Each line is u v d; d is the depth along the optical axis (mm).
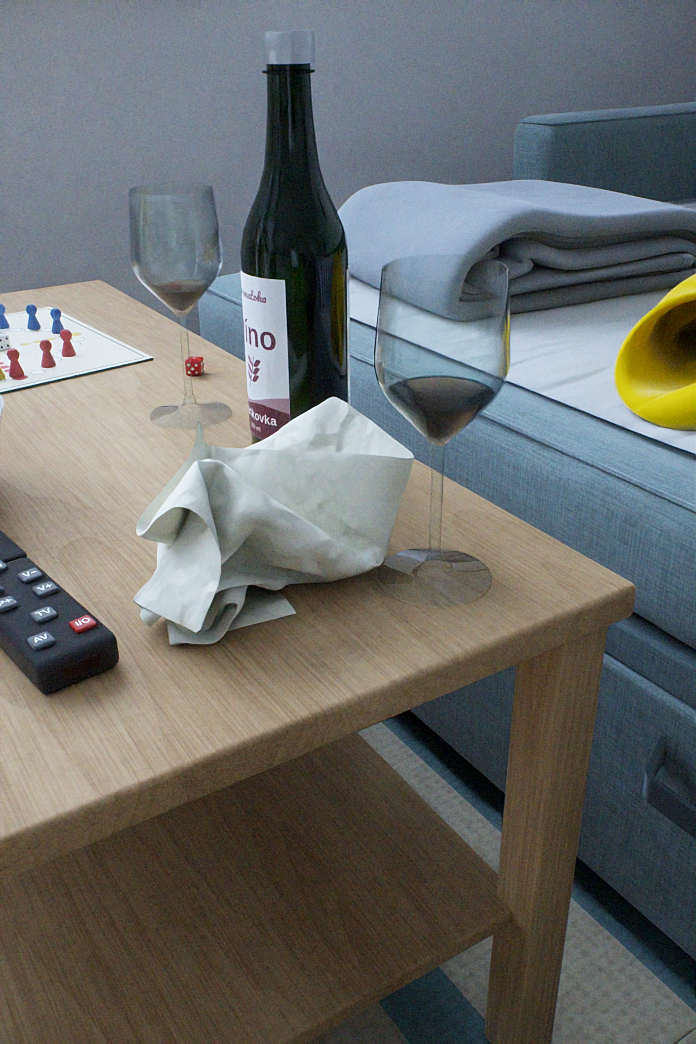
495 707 977
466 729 1034
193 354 1009
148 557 629
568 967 871
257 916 718
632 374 868
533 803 660
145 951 692
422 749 1133
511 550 631
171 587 535
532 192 1349
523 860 689
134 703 495
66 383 933
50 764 455
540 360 980
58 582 602
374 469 577
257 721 481
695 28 2319
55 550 639
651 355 897
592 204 1261
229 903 729
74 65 1600
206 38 1701
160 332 1082
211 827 798
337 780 845
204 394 901
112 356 997
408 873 752
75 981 671
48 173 1642
